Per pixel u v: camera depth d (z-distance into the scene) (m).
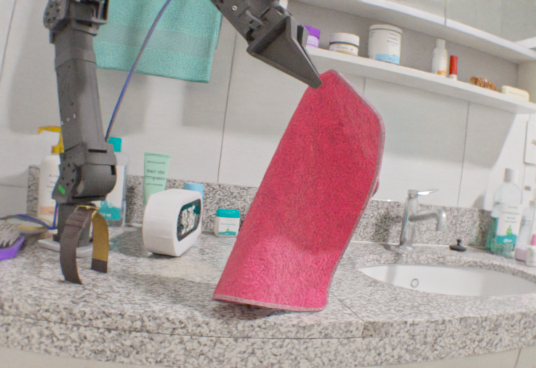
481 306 0.564
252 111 0.931
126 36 0.776
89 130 0.598
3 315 0.386
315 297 0.505
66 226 0.466
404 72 0.879
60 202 0.583
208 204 0.907
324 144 0.487
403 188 1.032
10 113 0.807
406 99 1.012
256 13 0.467
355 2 0.870
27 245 0.588
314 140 0.481
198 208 0.783
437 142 1.043
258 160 0.944
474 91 0.926
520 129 1.108
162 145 0.893
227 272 0.461
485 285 0.907
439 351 0.513
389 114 1.005
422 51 1.000
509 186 1.114
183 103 0.895
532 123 1.110
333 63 0.883
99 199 0.638
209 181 0.924
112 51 0.771
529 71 1.032
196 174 0.916
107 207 0.796
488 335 0.531
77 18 0.598
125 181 0.829
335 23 0.942
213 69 0.902
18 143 0.818
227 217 0.865
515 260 0.935
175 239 0.632
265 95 0.934
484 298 0.606
